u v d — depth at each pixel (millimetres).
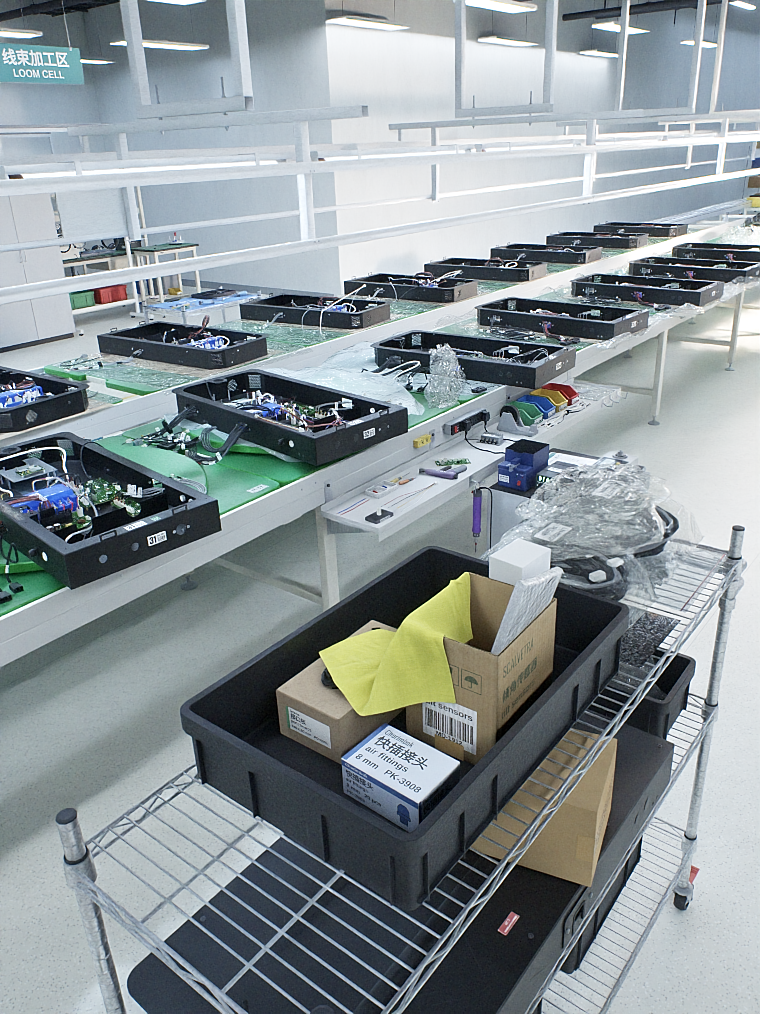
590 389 4182
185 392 3305
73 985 1968
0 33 8146
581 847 1237
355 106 2834
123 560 2118
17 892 2223
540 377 3682
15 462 2797
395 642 1127
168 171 2584
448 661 1096
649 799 1502
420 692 1129
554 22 4737
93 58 10679
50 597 2109
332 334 4895
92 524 2262
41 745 2776
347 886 1285
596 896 1360
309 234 3169
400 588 1454
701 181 6345
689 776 2531
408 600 1484
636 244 8032
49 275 8615
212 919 1239
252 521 2639
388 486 3093
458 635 1199
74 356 8166
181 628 3426
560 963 1293
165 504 2414
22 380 3945
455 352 3991
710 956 1976
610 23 10250
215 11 10094
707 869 2209
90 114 12006
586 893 1297
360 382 3724
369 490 3047
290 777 969
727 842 2291
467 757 1140
